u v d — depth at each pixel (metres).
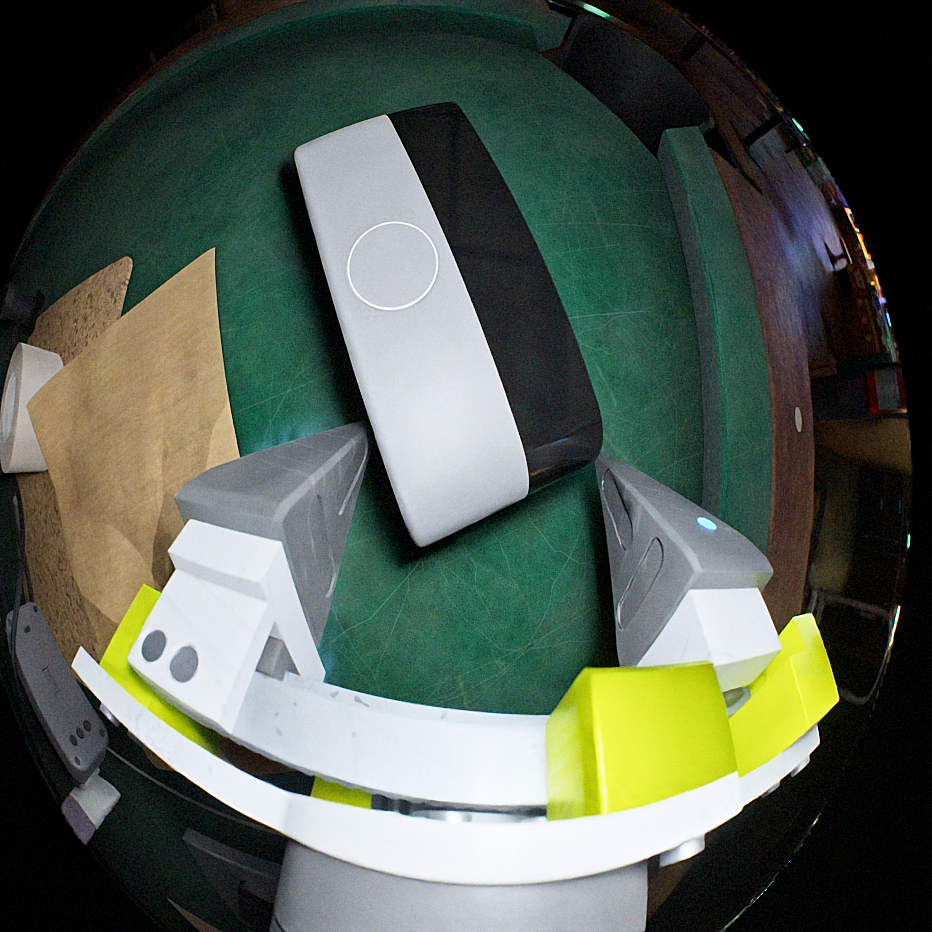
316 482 0.064
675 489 0.161
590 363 0.153
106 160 0.104
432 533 0.089
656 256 0.155
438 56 0.137
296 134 0.133
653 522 0.064
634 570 0.070
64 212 0.097
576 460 0.091
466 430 0.083
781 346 0.124
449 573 0.150
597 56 0.155
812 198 1.266
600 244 0.152
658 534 0.061
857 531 1.309
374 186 0.078
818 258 1.171
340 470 0.078
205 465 0.136
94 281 0.116
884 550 0.773
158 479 0.133
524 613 0.154
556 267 0.150
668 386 0.158
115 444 0.127
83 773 0.076
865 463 1.075
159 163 0.120
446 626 0.151
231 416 0.137
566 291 0.151
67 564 0.122
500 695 0.155
